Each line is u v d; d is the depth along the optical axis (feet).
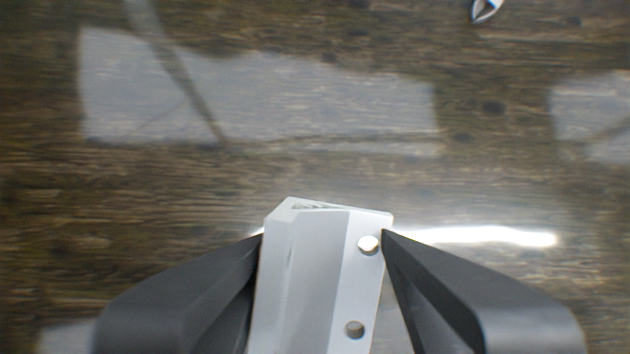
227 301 0.304
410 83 1.057
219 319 0.359
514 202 0.983
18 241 0.878
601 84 1.098
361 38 1.086
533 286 0.928
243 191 0.944
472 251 0.942
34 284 0.855
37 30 1.025
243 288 0.390
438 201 0.971
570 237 0.968
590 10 1.167
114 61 1.016
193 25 1.061
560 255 0.954
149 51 1.031
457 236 0.949
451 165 0.999
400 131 1.016
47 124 0.957
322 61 1.058
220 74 1.026
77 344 0.829
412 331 0.353
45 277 0.861
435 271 0.295
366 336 0.484
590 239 0.970
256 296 0.357
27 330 0.830
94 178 0.928
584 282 0.939
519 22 1.138
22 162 0.927
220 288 0.287
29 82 0.984
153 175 0.940
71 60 1.008
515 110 1.056
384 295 0.899
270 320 0.359
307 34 1.078
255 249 0.384
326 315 0.476
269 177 0.958
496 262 0.938
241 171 0.958
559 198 0.995
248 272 0.362
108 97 0.987
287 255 0.352
